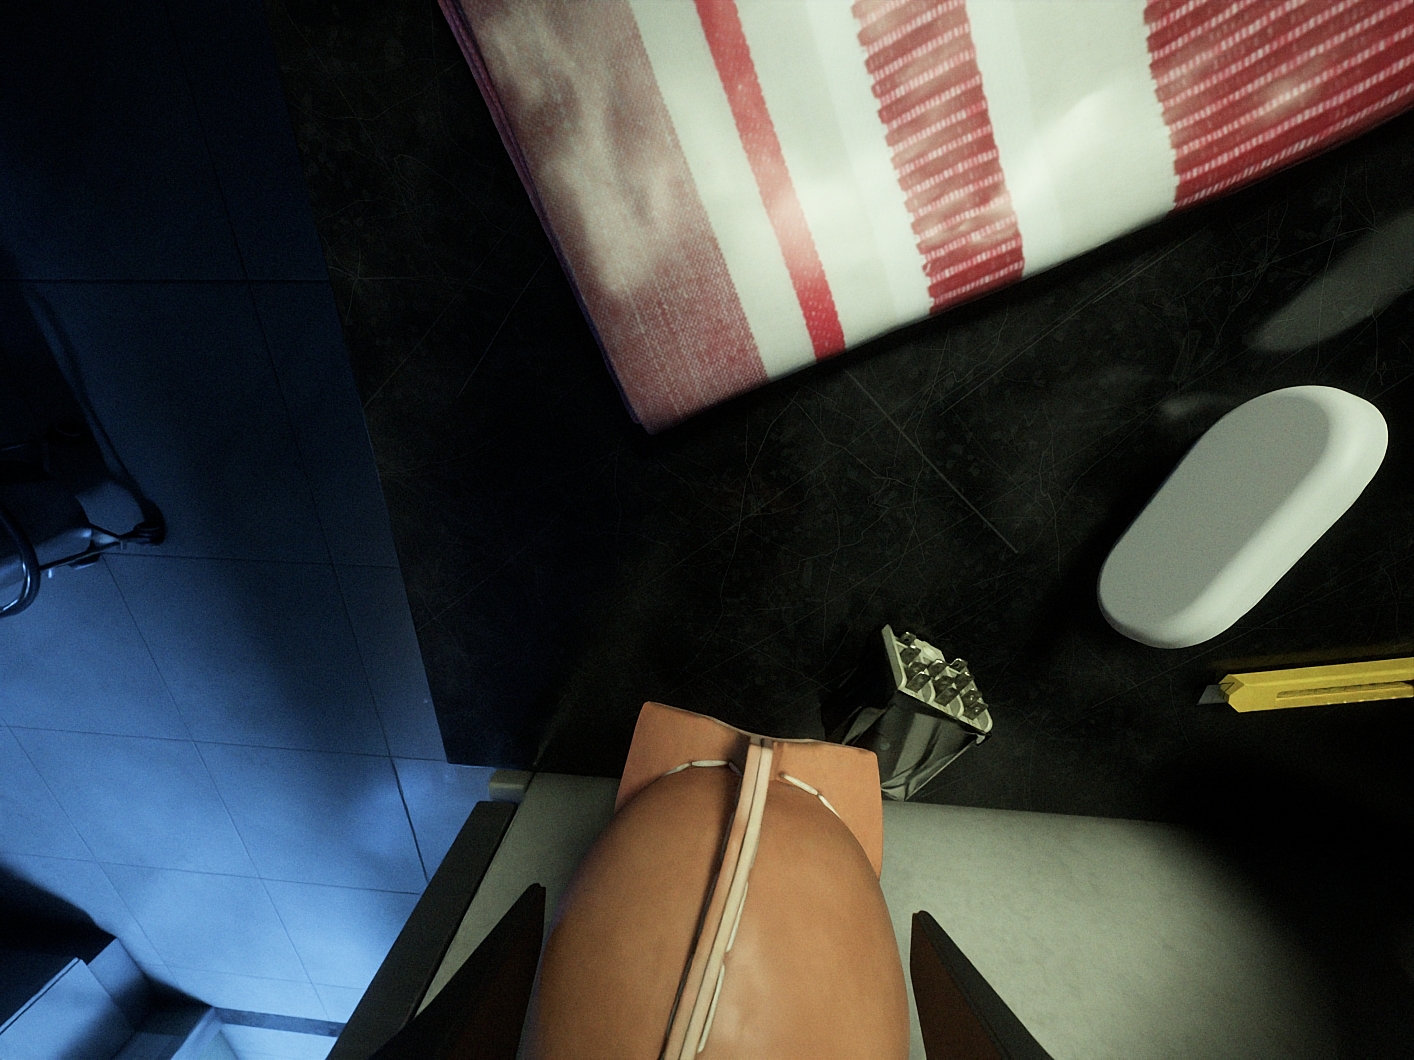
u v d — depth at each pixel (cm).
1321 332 14.9
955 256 13.8
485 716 23.6
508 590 20.8
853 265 14.1
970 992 7.7
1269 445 12.7
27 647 140.5
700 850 8.8
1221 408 15.9
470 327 17.0
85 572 128.7
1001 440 16.9
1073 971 17.6
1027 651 19.8
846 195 13.8
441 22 14.0
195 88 86.6
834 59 12.8
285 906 177.4
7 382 110.6
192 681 140.0
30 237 98.5
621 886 8.9
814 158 13.6
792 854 8.9
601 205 13.8
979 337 15.8
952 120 13.0
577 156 13.6
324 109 15.0
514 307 16.6
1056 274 15.0
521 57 12.8
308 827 159.7
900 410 16.8
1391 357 15.0
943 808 23.5
